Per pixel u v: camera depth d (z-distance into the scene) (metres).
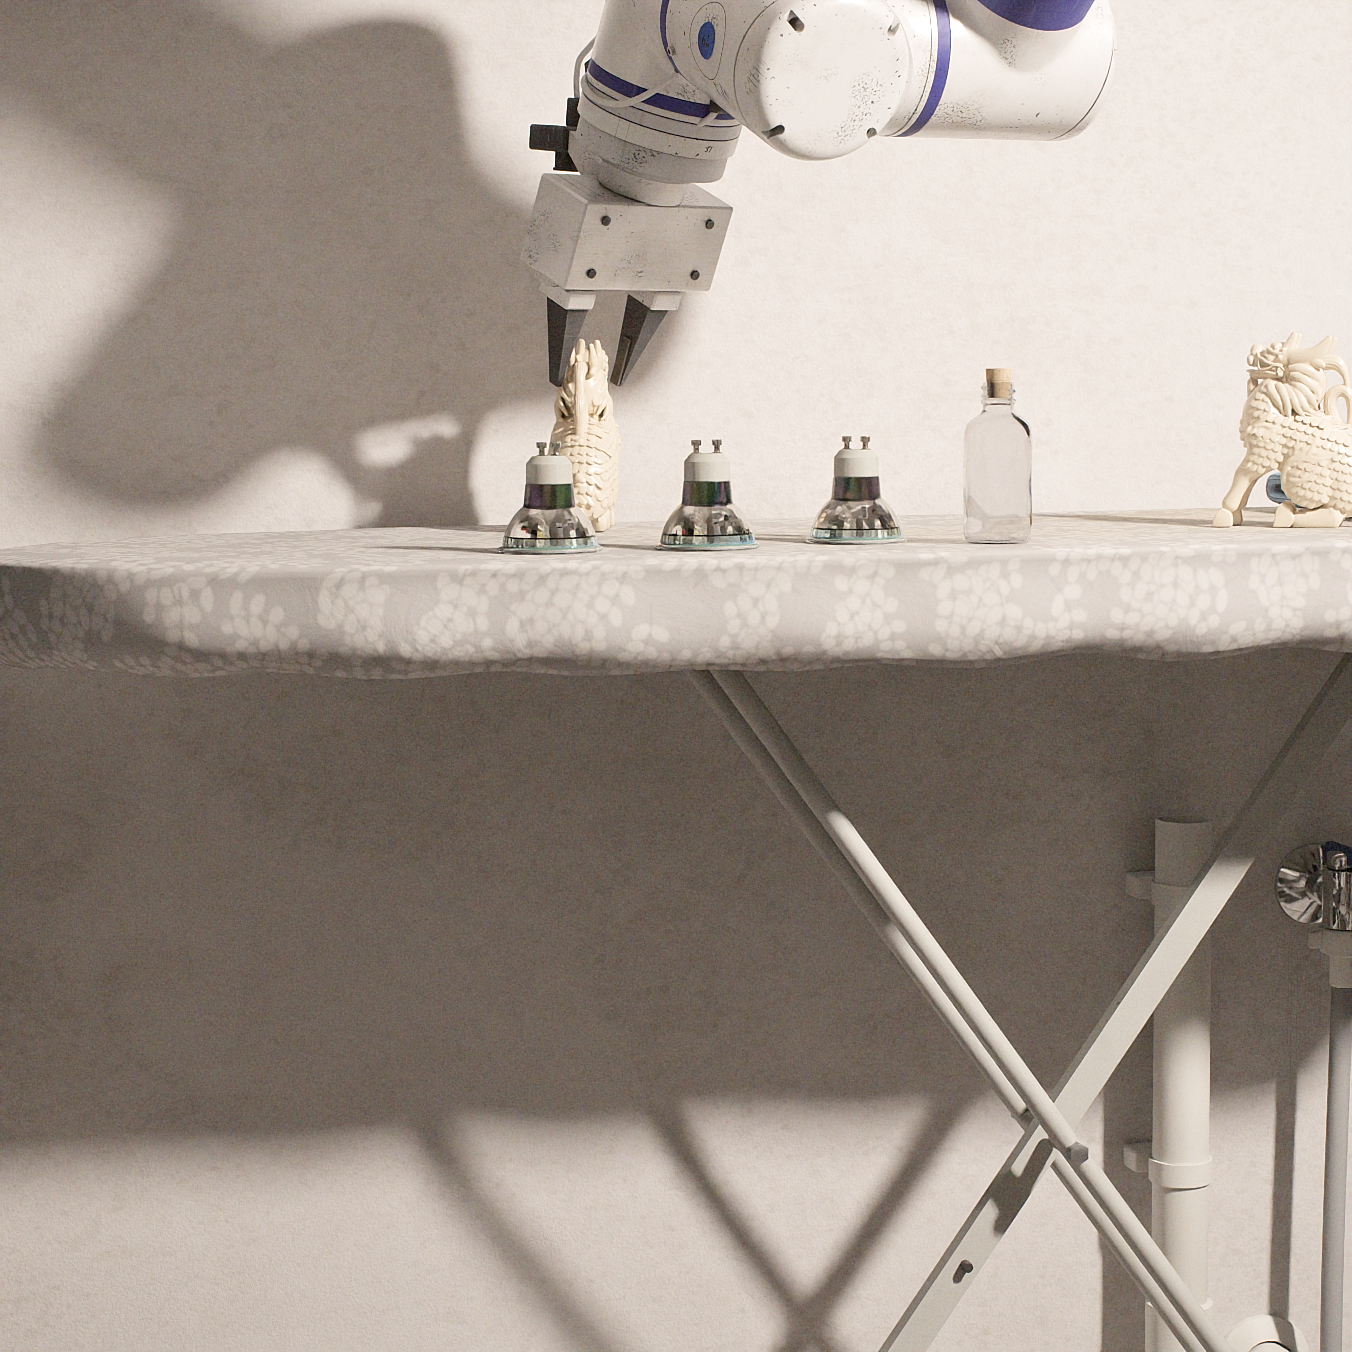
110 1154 1.935
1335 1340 2.093
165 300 1.882
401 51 1.899
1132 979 1.861
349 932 1.956
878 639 1.614
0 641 1.619
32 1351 1.937
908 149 1.985
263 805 1.933
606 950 1.998
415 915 1.965
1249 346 2.058
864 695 2.021
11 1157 1.920
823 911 2.031
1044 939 2.071
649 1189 2.024
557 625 1.568
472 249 1.924
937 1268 1.854
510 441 1.944
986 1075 1.888
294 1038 1.955
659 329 1.959
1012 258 2.010
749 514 1.987
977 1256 1.852
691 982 2.015
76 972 1.917
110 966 1.921
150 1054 1.934
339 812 1.945
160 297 1.881
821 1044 2.041
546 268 1.765
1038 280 2.016
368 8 1.892
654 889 2.001
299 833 1.940
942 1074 2.065
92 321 1.873
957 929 2.055
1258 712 2.090
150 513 1.895
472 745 1.961
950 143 1.991
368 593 1.553
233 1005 1.943
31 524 1.878
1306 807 2.107
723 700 1.824
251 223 1.889
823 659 1.615
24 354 1.866
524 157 1.925
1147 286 2.035
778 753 1.733
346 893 1.952
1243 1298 2.139
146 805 1.915
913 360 2.002
